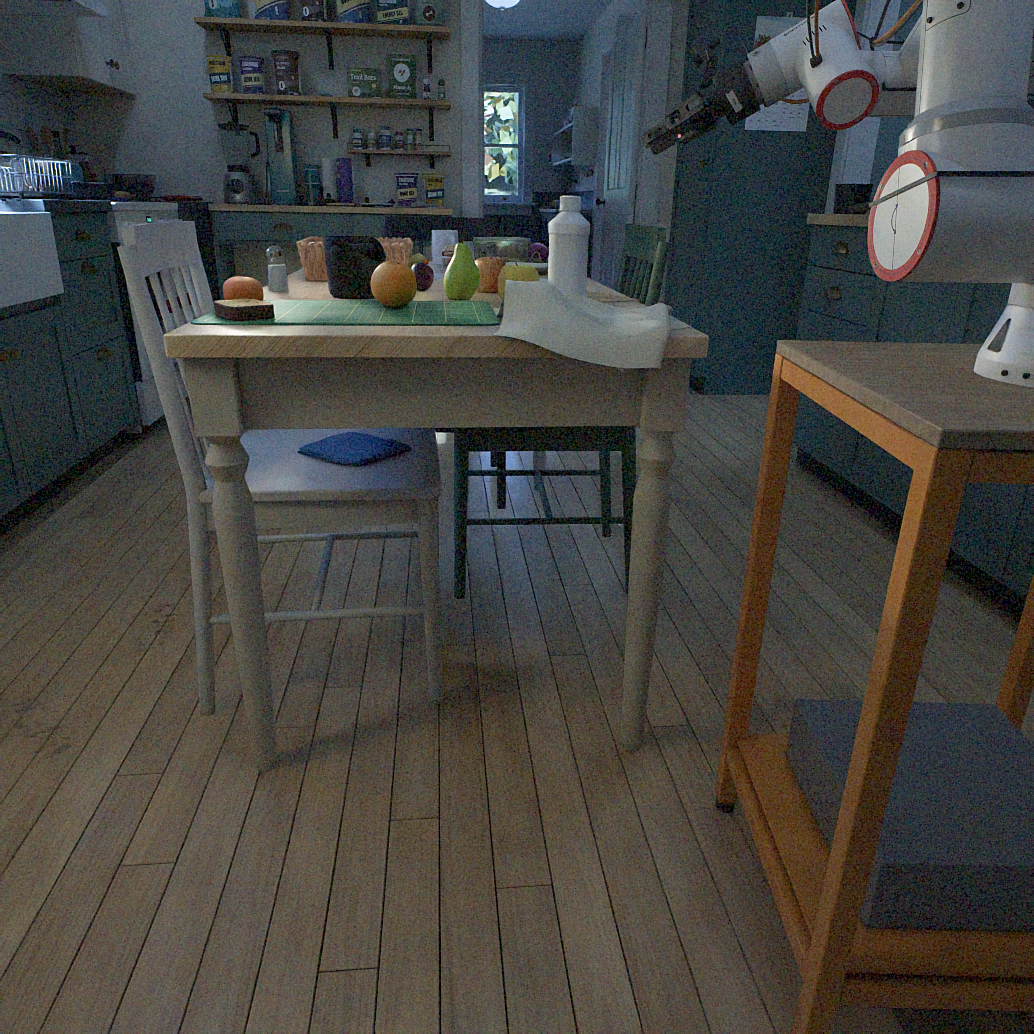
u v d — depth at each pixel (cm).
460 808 127.3
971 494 196.2
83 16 322.9
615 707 153.8
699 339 110.5
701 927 107.0
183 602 190.8
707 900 111.2
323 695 155.9
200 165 405.2
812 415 279.3
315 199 405.5
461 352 107.9
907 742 105.2
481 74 402.3
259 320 114.7
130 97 390.9
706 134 377.1
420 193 420.5
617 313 130.5
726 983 99.3
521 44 707.8
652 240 176.6
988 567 189.5
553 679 162.5
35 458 232.8
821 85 102.4
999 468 62.0
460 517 186.8
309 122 402.8
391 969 100.3
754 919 108.3
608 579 206.7
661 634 180.5
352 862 116.5
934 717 110.6
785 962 102.2
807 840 102.0
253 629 123.6
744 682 117.6
